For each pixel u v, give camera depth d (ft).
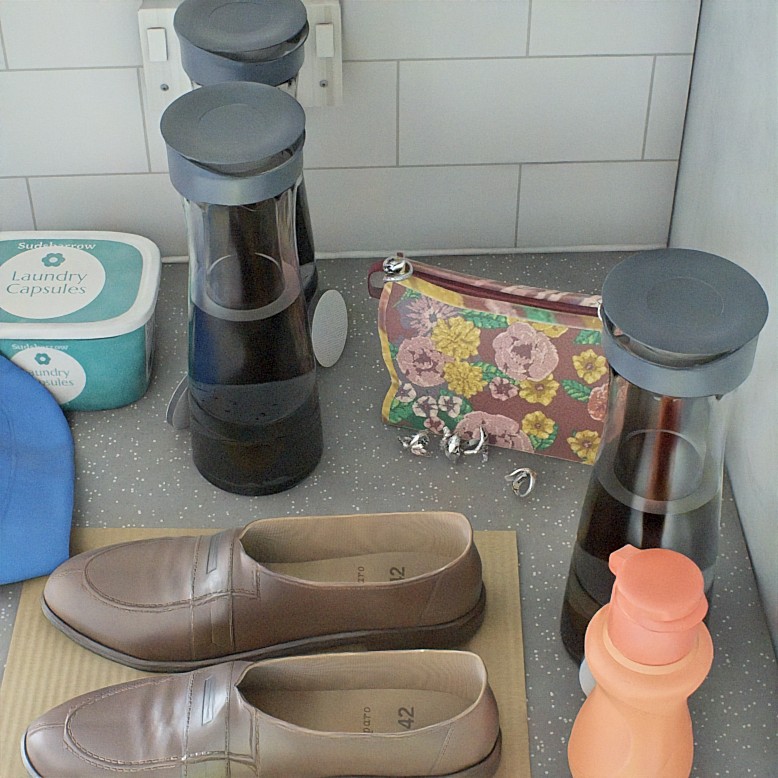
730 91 3.866
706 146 4.134
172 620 3.493
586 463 4.009
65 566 3.605
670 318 2.943
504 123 4.335
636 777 3.162
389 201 4.491
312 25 4.015
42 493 3.860
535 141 4.378
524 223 4.562
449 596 3.480
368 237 4.571
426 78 4.231
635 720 3.084
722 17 3.918
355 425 4.114
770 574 3.636
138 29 4.096
